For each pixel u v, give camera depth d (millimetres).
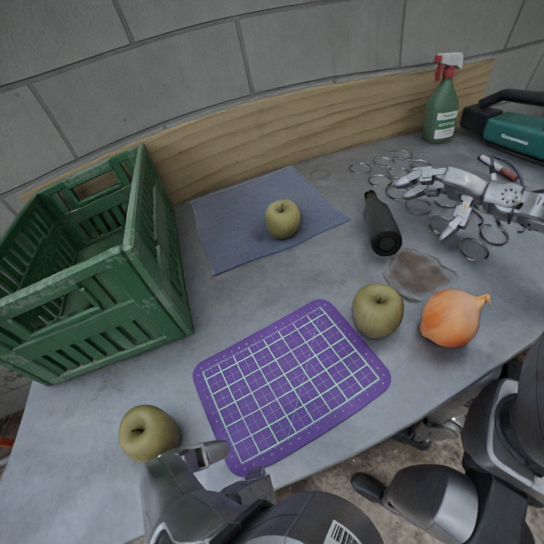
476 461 293
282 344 396
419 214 534
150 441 269
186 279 524
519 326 337
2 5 396
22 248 446
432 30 668
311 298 445
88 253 636
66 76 487
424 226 511
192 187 709
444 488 304
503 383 321
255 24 546
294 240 543
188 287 509
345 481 841
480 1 653
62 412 368
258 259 527
